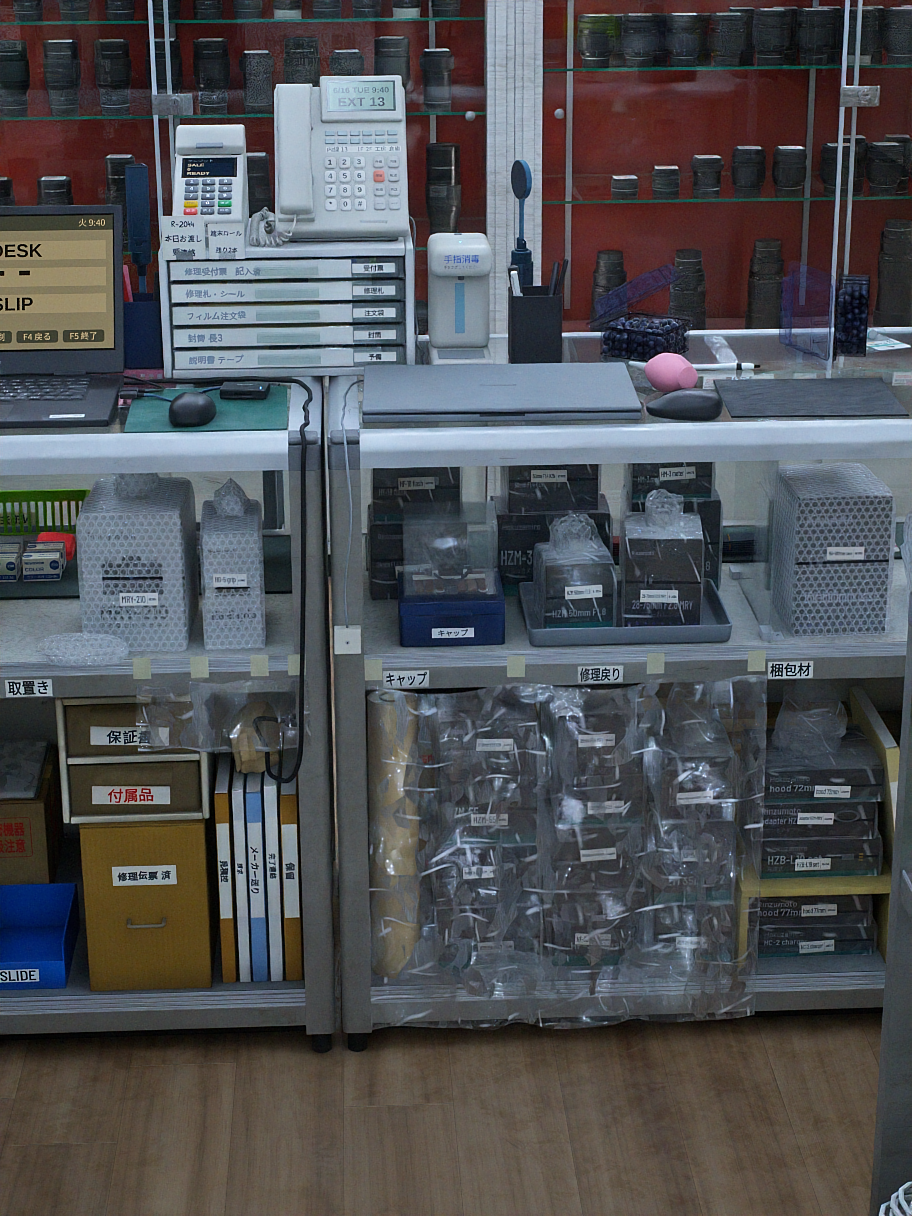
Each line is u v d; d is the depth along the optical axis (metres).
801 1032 3.336
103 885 3.229
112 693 3.079
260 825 3.228
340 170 3.273
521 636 3.187
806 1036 3.326
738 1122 3.113
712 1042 3.311
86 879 3.225
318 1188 2.972
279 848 3.279
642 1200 2.943
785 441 3.008
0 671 3.074
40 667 3.088
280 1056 3.281
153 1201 2.946
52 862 3.597
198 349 3.346
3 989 3.292
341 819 3.159
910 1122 2.608
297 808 3.246
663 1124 3.110
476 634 3.146
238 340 3.260
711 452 3.007
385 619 3.254
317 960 3.230
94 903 3.238
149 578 3.108
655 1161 3.026
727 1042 3.311
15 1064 3.264
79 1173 3.007
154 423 3.041
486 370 3.216
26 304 3.245
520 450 2.992
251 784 3.237
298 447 2.974
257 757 3.241
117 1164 3.026
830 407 3.102
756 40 4.987
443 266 3.273
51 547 3.439
